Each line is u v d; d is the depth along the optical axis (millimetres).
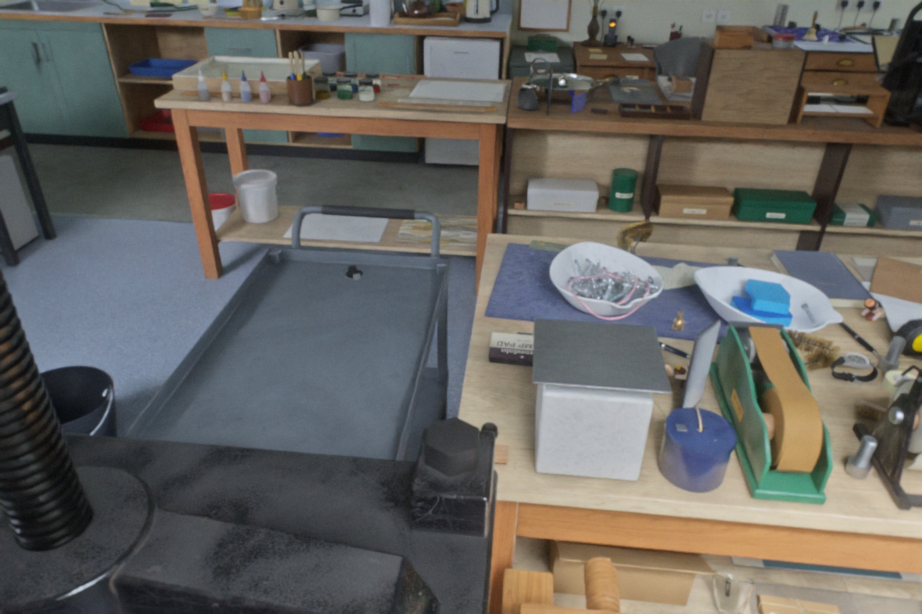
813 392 1176
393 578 539
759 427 965
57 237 3638
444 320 1713
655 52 4113
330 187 4324
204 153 4839
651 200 2743
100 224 3788
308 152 4773
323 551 550
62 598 484
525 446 1048
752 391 1007
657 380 902
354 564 544
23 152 3363
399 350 1367
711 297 1314
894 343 1206
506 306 1396
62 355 2723
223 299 3117
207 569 520
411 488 625
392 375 1295
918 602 1581
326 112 2758
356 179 4453
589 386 889
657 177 2869
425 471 641
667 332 1322
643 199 2845
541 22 4730
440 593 592
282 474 710
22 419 458
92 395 2326
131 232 3707
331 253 1675
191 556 527
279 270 1647
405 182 4422
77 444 743
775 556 1052
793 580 1625
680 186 2840
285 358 1337
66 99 4688
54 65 4566
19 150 3360
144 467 715
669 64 4048
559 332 997
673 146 2796
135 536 528
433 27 4218
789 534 1025
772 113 2568
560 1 4650
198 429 1157
